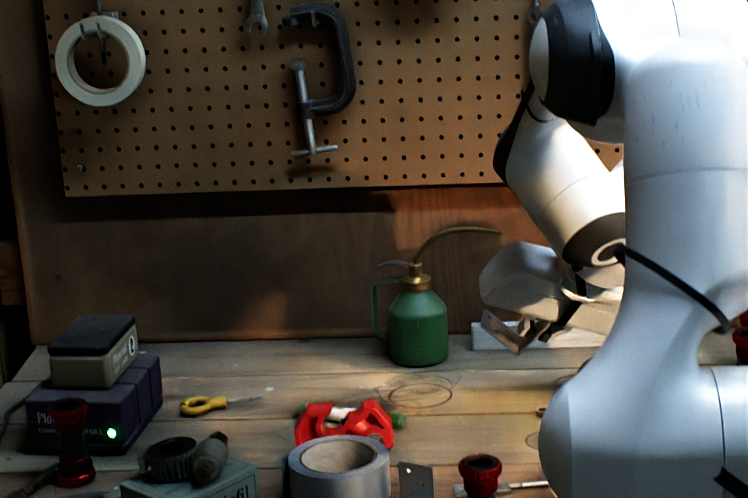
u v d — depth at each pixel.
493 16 1.985
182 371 2.073
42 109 2.087
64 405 1.754
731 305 1.137
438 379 1.998
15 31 2.057
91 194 2.095
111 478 1.771
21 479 1.781
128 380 1.862
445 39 1.998
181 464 1.572
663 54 1.171
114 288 2.158
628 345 1.136
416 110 2.029
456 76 2.012
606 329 1.848
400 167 2.054
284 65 2.023
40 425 1.828
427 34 1.998
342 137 2.047
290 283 2.138
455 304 2.131
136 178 2.084
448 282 2.122
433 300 2.033
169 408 1.955
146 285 2.153
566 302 1.808
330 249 2.119
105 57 2.007
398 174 2.057
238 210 2.111
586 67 1.226
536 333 1.853
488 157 2.042
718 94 1.147
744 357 1.839
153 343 2.180
